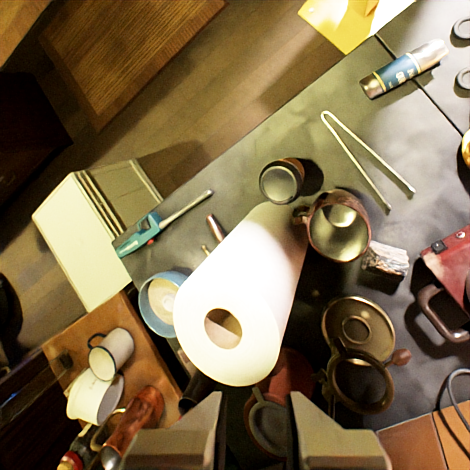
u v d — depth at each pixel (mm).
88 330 883
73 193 1311
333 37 1297
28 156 1666
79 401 761
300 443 80
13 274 2137
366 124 443
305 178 479
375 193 444
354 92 447
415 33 415
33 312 2084
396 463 403
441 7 403
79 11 1789
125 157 1736
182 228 563
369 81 408
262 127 499
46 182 1971
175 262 573
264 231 376
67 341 916
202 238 549
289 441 96
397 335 444
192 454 74
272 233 377
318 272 479
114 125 1751
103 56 1745
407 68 389
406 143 426
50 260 1997
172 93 1605
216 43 1501
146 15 1628
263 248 336
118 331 820
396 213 436
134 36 1662
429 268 380
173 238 571
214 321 304
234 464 596
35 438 966
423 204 423
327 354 482
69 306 1958
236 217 524
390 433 442
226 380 283
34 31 1934
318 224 453
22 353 2148
